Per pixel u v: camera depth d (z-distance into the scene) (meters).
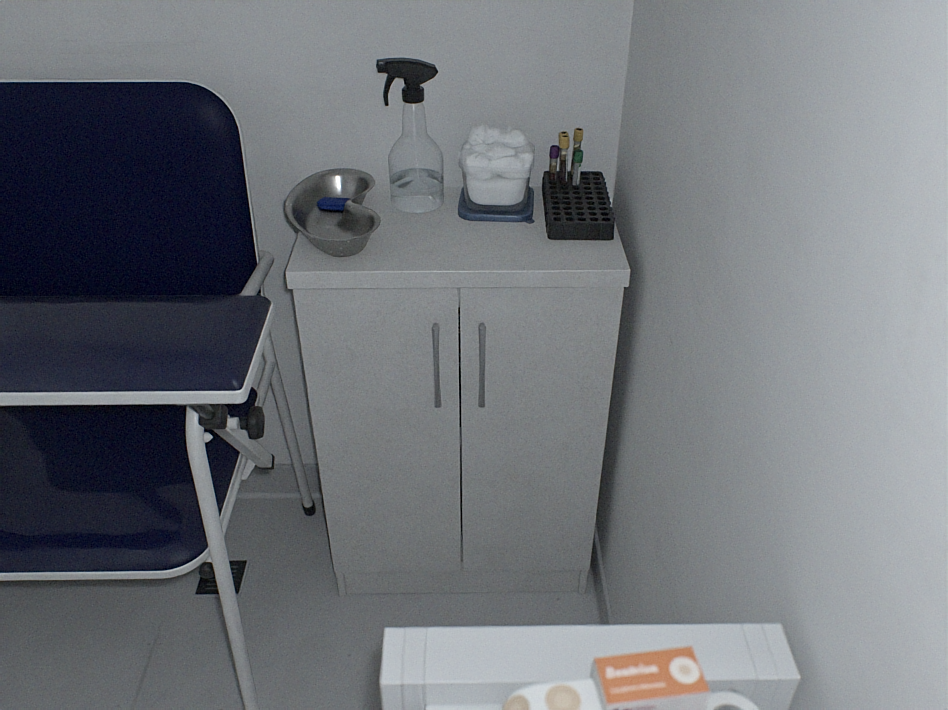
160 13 1.323
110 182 1.355
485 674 0.644
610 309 1.291
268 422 1.818
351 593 1.710
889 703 0.538
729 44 0.851
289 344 1.699
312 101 1.409
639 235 1.294
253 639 1.625
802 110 0.669
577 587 1.710
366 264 1.252
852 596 0.588
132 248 1.410
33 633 1.635
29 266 1.423
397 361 1.342
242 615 1.670
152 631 1.639
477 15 1.332
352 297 1.270
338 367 1.347
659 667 0.583
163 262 1.423
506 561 1.628
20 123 1.309
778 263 0.722
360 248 1.264
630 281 1.367
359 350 1.328
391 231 1.337
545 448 1.457
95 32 1.338
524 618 1.666
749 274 0.796
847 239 0.592
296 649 1.607
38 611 1.676
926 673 0.494
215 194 1.370
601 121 1.437
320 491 1.932
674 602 1.092
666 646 0.664
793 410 0.692
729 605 0.864
